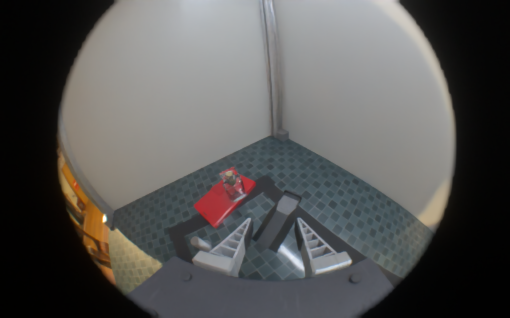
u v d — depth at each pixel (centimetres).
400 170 16.0
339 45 19.6
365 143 24.9
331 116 31.7
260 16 28.1
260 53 35.8
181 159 35.2
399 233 9.2
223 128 40.4
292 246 18.6
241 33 28.7
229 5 21.1
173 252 16.4
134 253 11.5
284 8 23.3
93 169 13.0
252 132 48.8
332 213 22.9
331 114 31.4
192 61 25.5
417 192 9.8
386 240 10.6
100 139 14.5
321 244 6.1
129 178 24.4
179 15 15.8
